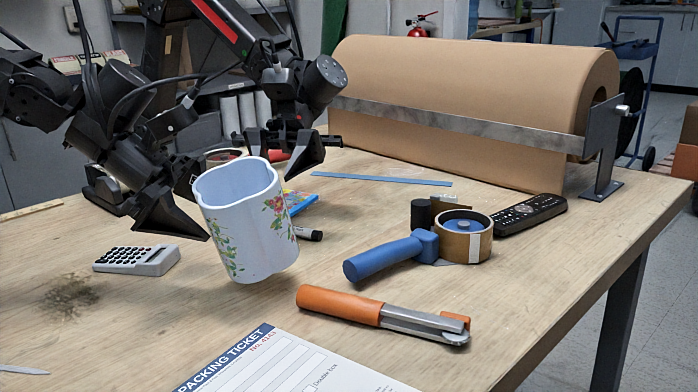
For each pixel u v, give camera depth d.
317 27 2.957
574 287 0.678
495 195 0.970
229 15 0.827
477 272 0.721
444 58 1.048
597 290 0.704
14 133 2.062
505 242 0.799
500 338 0.588
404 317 0.589
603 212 0.886
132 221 0.918
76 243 0.845
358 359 0.563
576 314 0.662
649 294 2.213
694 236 2.677
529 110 0.919
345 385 0.526
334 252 0.788
